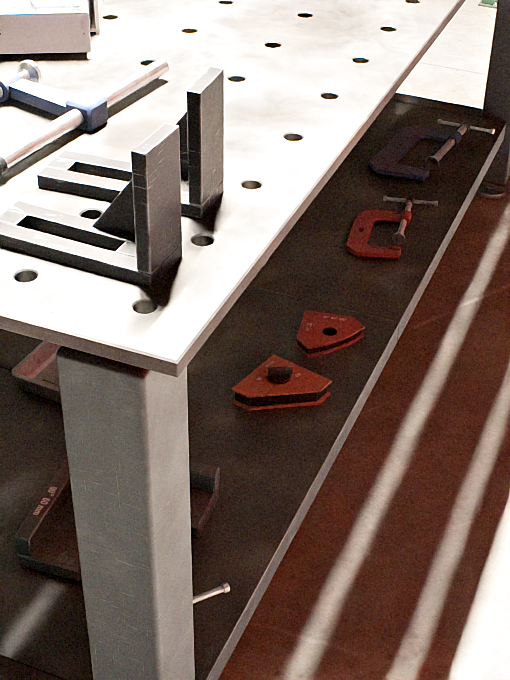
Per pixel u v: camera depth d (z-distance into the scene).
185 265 0.856
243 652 1.604
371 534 1.795
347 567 1.738
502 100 2.534
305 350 1.836
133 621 1.054
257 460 1.631
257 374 1.748
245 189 0.954
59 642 1.361
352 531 1.800
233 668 1.581
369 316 1.928
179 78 1.138
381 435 1.989
